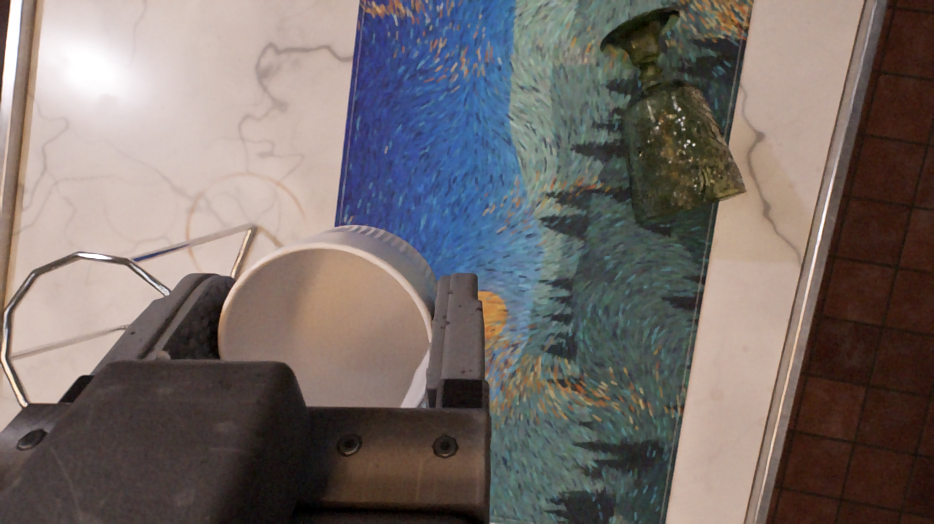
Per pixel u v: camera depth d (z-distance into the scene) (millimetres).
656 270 452
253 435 69
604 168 448
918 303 1302
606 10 439
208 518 60
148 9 461
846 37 433
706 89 440
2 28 1369
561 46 443
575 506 470
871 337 1313
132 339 125
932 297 1299
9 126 462
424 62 450
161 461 66
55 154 474
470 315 128
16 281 484
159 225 473
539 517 472
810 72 437
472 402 104
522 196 453
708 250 448
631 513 468
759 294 451
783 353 453
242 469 65
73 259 321
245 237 464
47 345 369
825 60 436
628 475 465
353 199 461
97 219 476
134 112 467
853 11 432
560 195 451
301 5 454
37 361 488
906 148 1278
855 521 1346
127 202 473
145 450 67
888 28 1263
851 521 1347
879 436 1329
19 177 477
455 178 455
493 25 445
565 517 471
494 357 464
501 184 453
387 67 451
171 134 467
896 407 1322
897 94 1271
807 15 434
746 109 441
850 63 435
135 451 67
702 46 437
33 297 484
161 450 67
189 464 65
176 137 467
